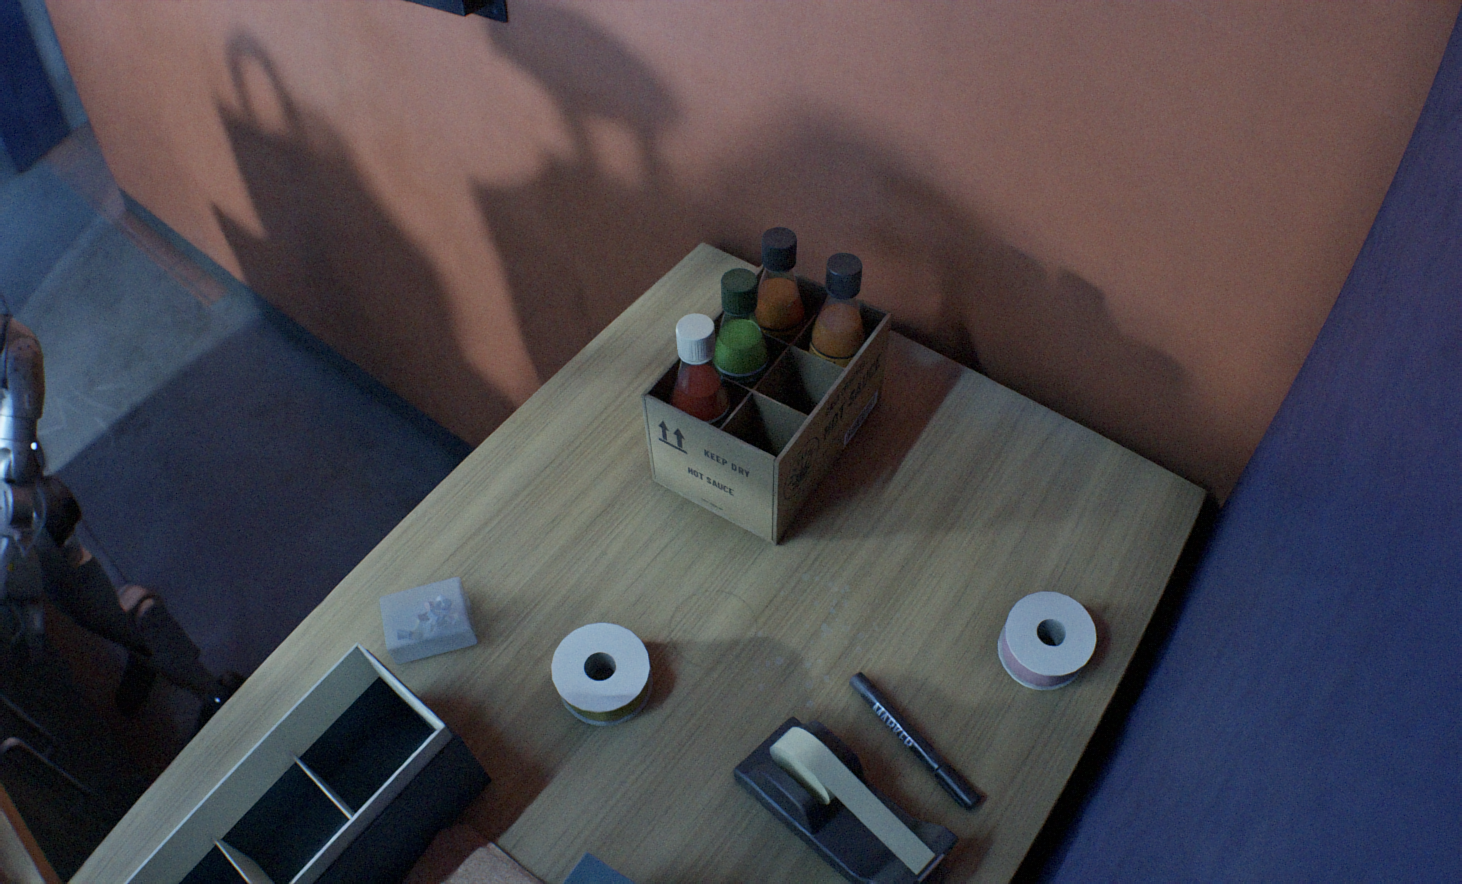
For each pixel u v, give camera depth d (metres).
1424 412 0.274
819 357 0.792
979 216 0.814
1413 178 0.463
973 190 0.799
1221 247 0.684
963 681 0.713
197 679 1.494
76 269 2.460
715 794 0.657
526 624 0.740
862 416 0.853
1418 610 0.200
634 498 0.816
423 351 1.749
